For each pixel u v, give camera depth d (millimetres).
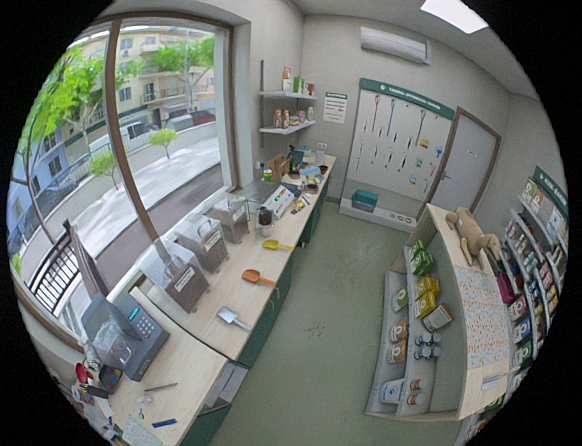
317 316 1440
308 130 2322
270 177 1434
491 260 1068
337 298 1582
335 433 583
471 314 411
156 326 441
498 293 428
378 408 649
